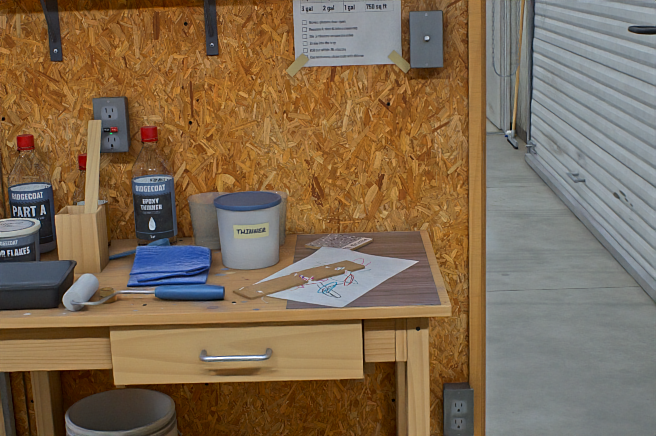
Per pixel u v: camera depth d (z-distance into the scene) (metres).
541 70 6.625
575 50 5.666
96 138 2.059
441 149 2.169
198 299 1.786
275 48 2.124
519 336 3.825
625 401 3.237
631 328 3.862
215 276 1.931
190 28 2.116
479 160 2.160
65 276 1.806
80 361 1.787
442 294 1.782
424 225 2.208
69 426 2.107
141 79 2.142
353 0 2.096
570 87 5.786
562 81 6.004
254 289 1.830
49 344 1.780
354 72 2.133
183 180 2.191
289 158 2.177
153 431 2.103
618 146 4.819
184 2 2.104
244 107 2.153
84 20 2.115
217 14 2.109
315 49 2.121
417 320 1.762
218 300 1.793
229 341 1.757
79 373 2.297
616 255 4.701
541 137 6.626
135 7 2.107
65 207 2.015
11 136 2.173
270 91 2.144
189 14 2.109
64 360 1.787
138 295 1.835
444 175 2.182
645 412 3.154
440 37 2.067
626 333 3.814
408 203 2.197
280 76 2.137
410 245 2.086
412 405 1.798
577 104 5.638
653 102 4.227
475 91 2.127
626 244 4.689
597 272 4.552
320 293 1.804
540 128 6.648
